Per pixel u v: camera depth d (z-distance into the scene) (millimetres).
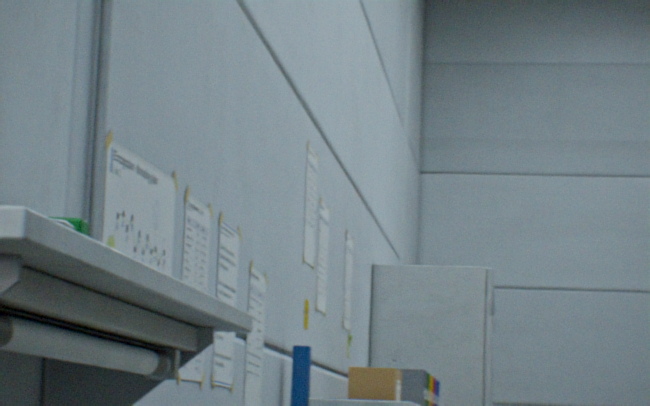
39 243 1033
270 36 3402
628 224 8595
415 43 8205
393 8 6720
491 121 8763
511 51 8811
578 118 8713
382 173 6333
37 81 1760
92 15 1981
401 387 4501
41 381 1797
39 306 1194
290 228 3763
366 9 5531
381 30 6154
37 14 1755
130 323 1476
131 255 2198
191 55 2583
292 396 3648
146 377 1725
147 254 2293
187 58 2553
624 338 8506
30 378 1756
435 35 8872
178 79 2488
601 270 8574
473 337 5860
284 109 3627
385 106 6413
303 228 3994
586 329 8535
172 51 2441
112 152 2084
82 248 1134
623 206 8613
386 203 6560
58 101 1841
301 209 3950
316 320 4297
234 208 3006
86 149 1964
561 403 8491
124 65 2146
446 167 8752
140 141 2245
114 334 1504
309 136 4075
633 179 8629
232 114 2965
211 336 1794
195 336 1780
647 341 8491
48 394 1804
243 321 1817
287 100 3672
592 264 8584
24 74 1713
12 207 1003
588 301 8556
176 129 2480
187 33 2549
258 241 3296
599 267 8578
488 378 5833
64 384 1804
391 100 6713
